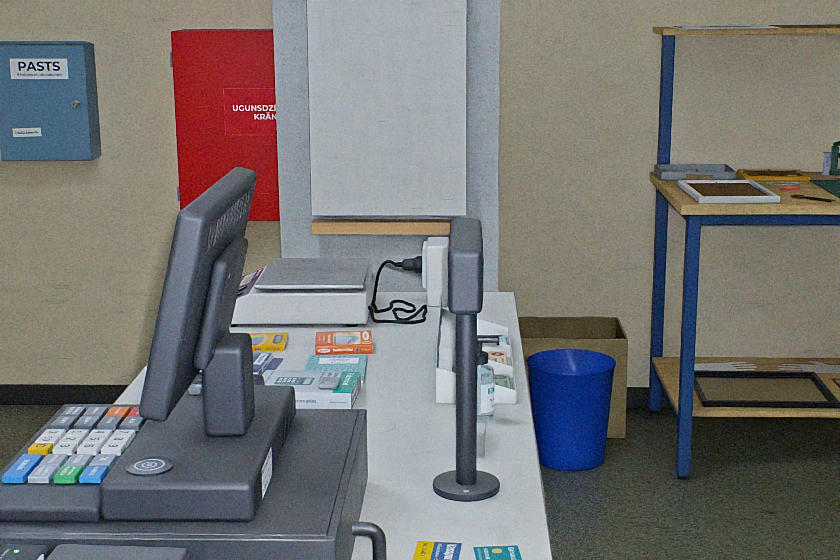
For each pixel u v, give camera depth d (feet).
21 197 15.216
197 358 4.613
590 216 15.027
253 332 8.063
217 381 4.750
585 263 15.161
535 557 4.903
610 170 14.891
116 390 15.701
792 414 13.215
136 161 15.065
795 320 15.233
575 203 14.997
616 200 14.971
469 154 12.107
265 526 4.386
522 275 15.222
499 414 6.512
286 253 12.396
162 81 14.835
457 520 5.241
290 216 12.309
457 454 5.507
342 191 11.990
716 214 12.491
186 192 14.416
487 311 8.534
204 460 4.584
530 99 14.732
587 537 11.939
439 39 11.703
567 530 12.092
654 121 14.741
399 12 11.672
